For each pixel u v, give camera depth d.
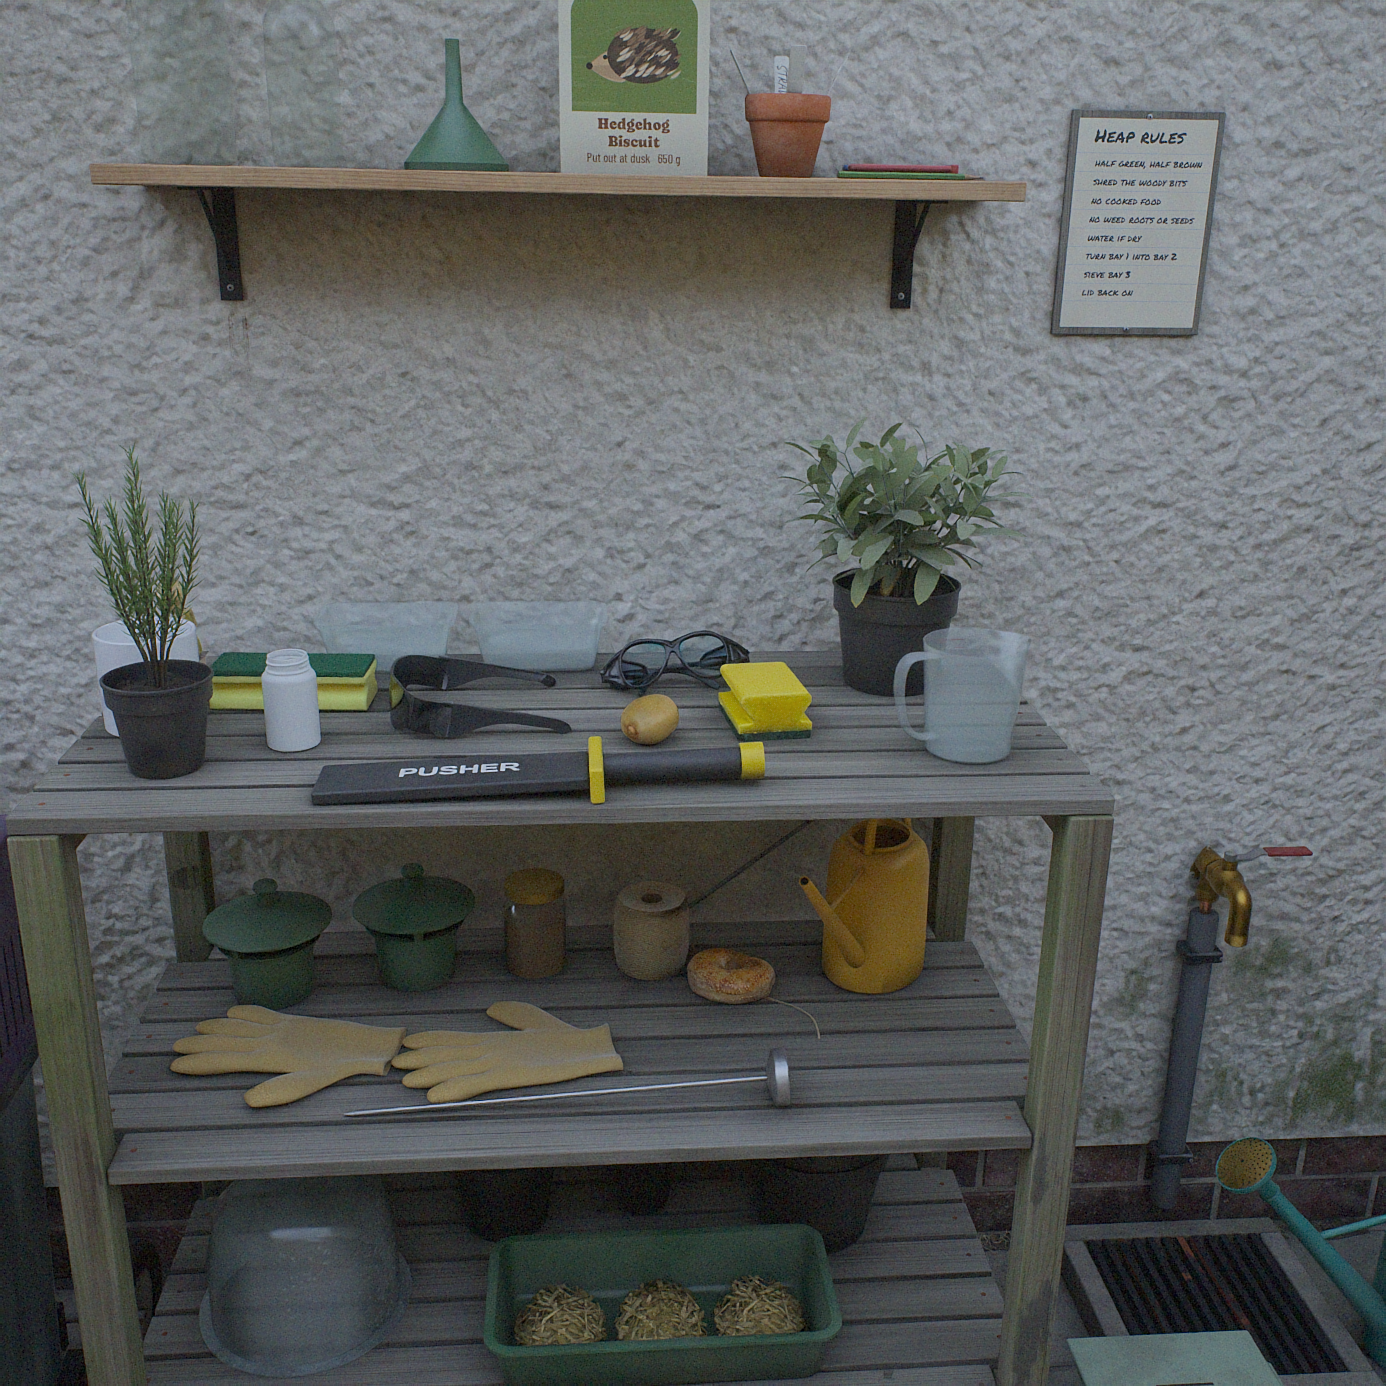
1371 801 1.798
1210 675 1.724
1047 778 1.279
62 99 1.419
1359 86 1.518
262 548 1.579
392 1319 1.547
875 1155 1.609
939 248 1.535
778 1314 1.513
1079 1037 1.311
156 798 1.204
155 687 1.242
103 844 1.676
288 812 1.182
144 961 1.729
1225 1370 1.497
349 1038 1.465
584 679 1.518
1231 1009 1.881
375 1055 1.444
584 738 1.353
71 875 1.200
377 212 1.477
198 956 1.651
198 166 1.303
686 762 1.231
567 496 1.589
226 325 1.501
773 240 1.518
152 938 1.720
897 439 1.543
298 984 1.531
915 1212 1.724
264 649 1.616
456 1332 1.531
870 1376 1.484
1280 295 1.582
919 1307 1.577
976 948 1.819
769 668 1.416
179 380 1.515
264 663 1.419
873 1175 1.617
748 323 1.544
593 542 1.608
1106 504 1.643
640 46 1.346
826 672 1.554
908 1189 1.764
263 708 1.409
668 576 1.628
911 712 1.437
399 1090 1.396
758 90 1.469
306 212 1.471
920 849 1.573
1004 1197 1.964
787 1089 1.355
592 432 1.568
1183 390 1.608
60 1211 1.846
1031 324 1.570
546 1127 1.345
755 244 1.518
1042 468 1.623
